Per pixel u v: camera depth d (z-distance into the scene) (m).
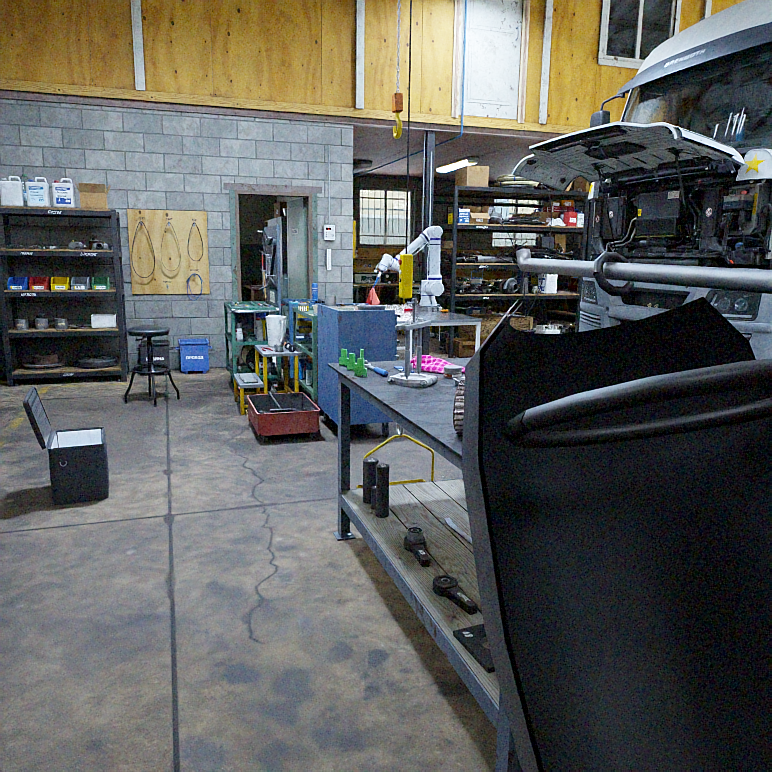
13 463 4.297
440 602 2.203
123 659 2.255
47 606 2.583
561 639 0.459
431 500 3.114
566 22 8.413
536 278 9.490
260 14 7.297
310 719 1.977
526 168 6.817
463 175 8.631
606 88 8.763
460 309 11.676
